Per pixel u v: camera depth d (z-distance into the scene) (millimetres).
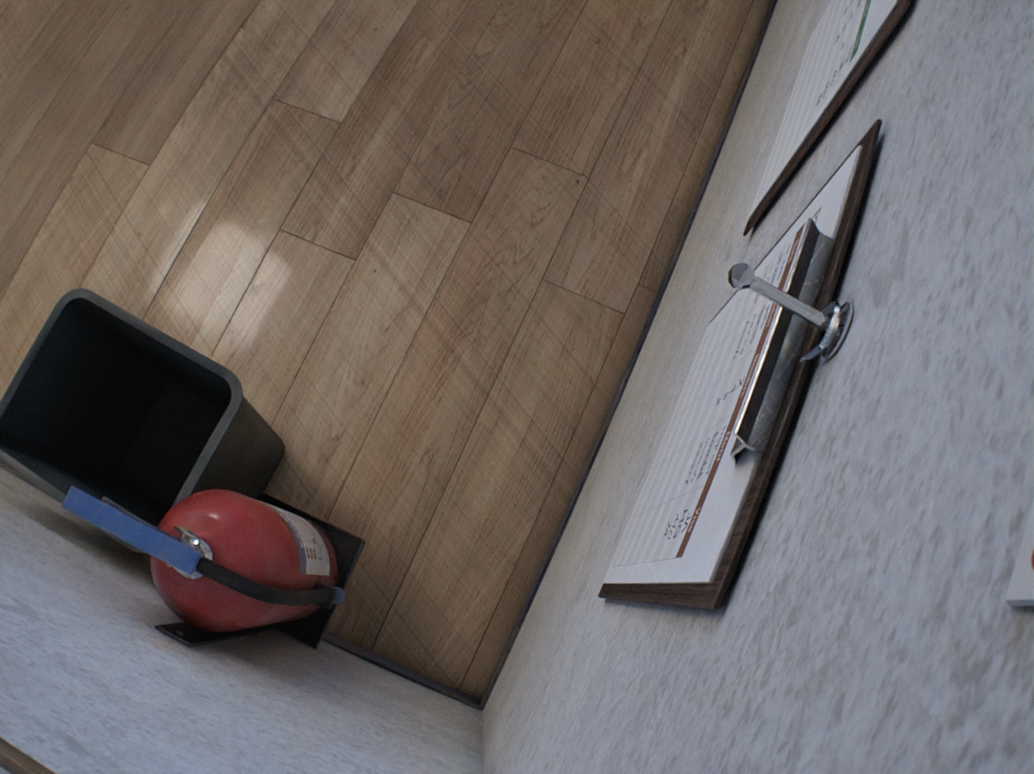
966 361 194
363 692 1046
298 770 598
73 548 1030
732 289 670
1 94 1650
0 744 342
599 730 425
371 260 1579
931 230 255
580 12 1722
